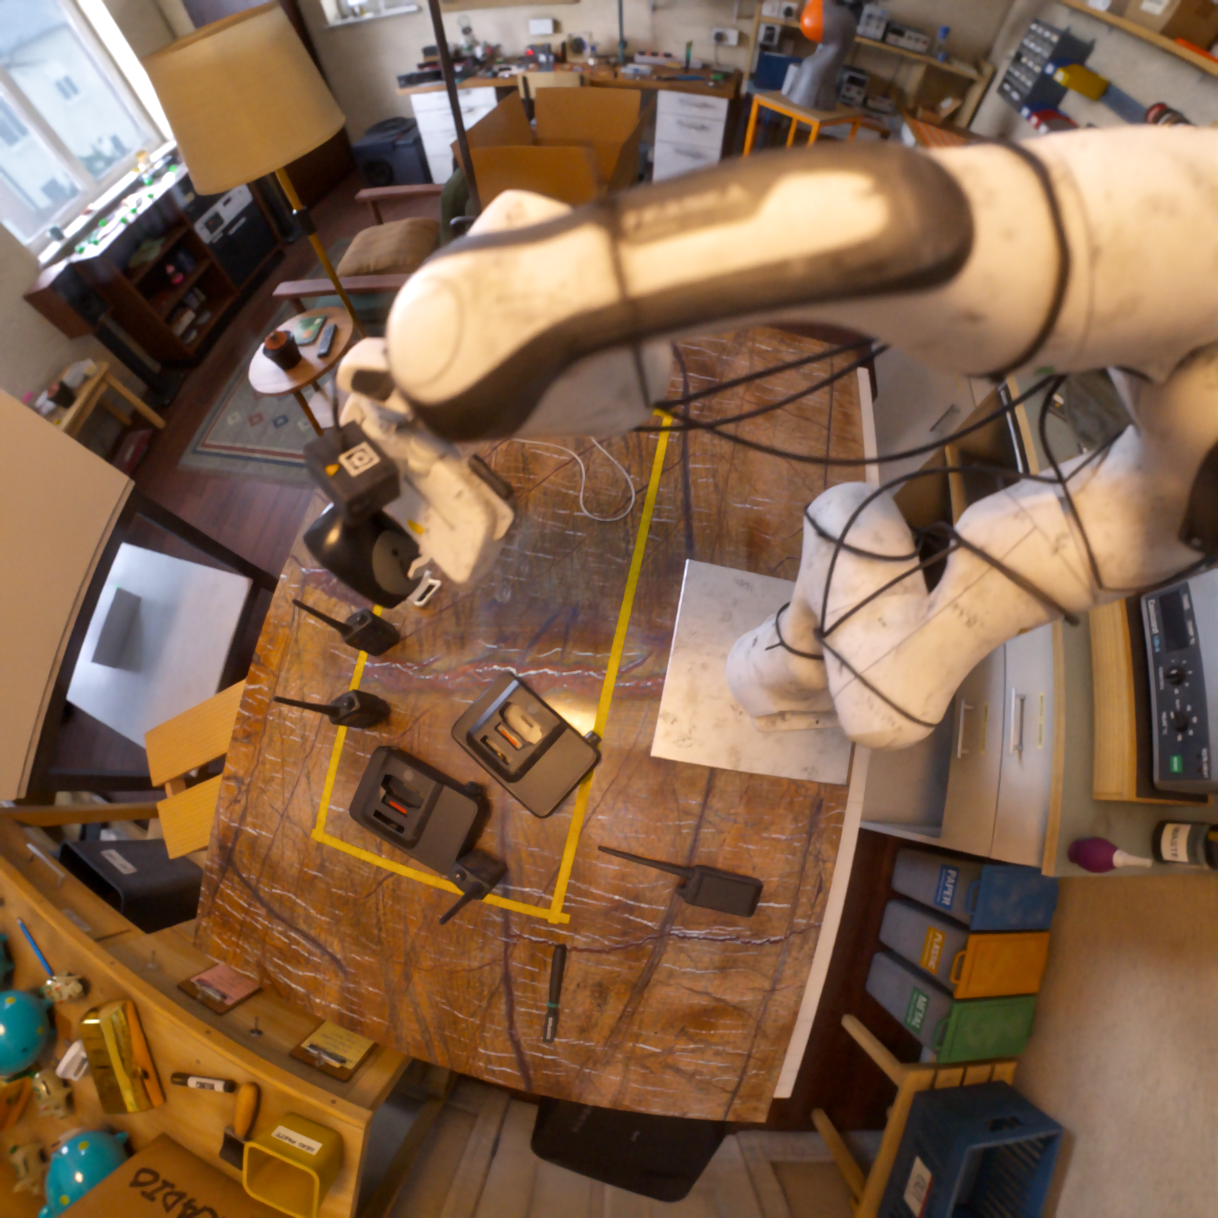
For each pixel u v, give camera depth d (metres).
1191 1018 0.418
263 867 0.627
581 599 0.777
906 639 0.333
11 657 0.575
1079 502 0.224
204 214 1.651
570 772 0.642
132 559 1.394
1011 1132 0.521
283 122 0.503
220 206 1.718
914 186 0.106
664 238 0.138
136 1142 0.334
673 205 0.135
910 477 0.297
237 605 1.331
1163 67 0.560
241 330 2.116
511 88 1.967
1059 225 0.102
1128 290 0.103
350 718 0.623
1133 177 0.084
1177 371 0.134
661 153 2.102
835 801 0.671
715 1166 0.845
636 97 0.946
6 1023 0.311
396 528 0.418
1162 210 0.083
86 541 0.730
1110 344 0.123
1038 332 0.132
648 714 0.720
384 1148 0.714
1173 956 0.505
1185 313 0.098
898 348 0.169
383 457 0.308
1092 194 0.094
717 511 0.826
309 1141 0.349
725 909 0.589
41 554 0.624
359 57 1.941
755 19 1.458
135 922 0.772
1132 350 0.122
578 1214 0.651
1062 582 0.241
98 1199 0.221
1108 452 0.211
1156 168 0.079
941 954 0.900
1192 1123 0.323
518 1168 0.763
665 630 0.761
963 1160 0.501
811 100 1.400
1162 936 0.545
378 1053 0.578
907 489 1.386
